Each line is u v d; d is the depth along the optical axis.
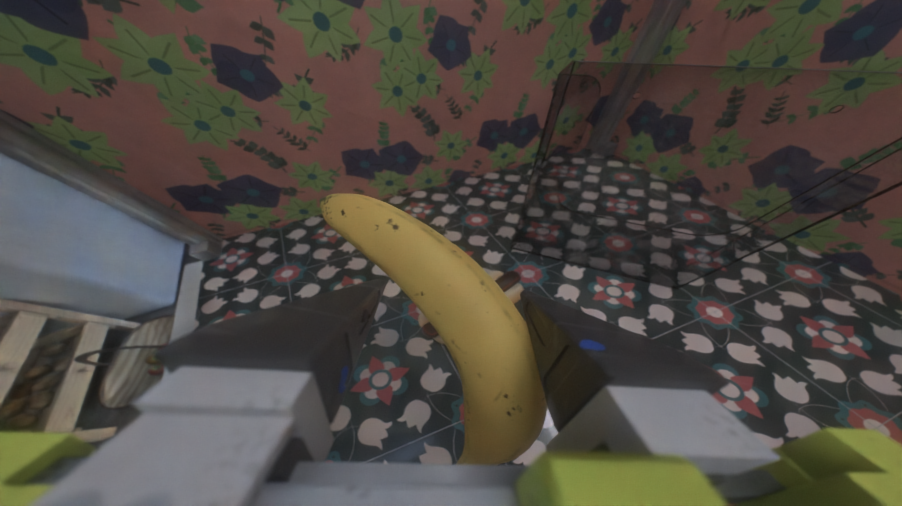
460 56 0.330
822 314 0.302
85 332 1.020
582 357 0.060
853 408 0.242
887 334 0.283
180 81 0.260
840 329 0.289
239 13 0.236
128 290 1.090
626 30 0.377
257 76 0.278
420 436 0.246
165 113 0.277
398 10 0.272
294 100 0.308
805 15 0.275
